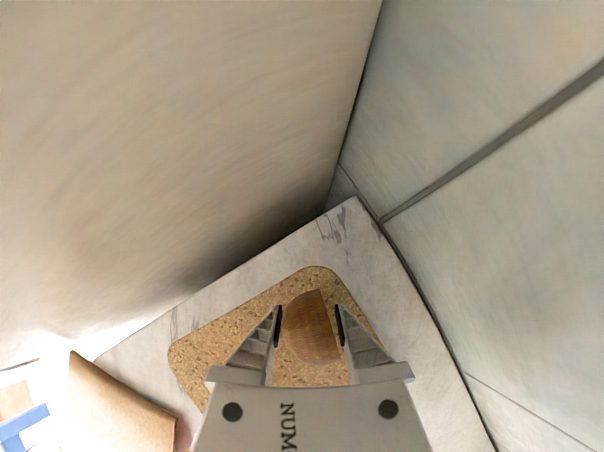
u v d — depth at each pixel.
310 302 0.114
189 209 0.100
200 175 0.082
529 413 0.061
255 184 0.123
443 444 0.123
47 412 0.162
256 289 0.161
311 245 0.169
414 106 0.070
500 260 0.066
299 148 0.114
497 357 0.085
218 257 0.215
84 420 0.095
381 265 0.166
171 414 0.121
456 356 0.143
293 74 0.060
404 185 0.112
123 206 0.062
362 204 0.177
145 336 0.147
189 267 0.183
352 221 0.173
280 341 0.149
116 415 0.106
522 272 0.055
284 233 0.309
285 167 0.126
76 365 0.115
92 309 0.106
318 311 0.107
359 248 0.169
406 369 0.066
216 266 0.244
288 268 0.165
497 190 0.054
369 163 0.134
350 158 0.155
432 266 0.126
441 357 0.148
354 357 0.082
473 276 0.088
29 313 0.051
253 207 0.153
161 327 0.150
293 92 0.069
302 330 0.103
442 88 0.052
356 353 0.081
